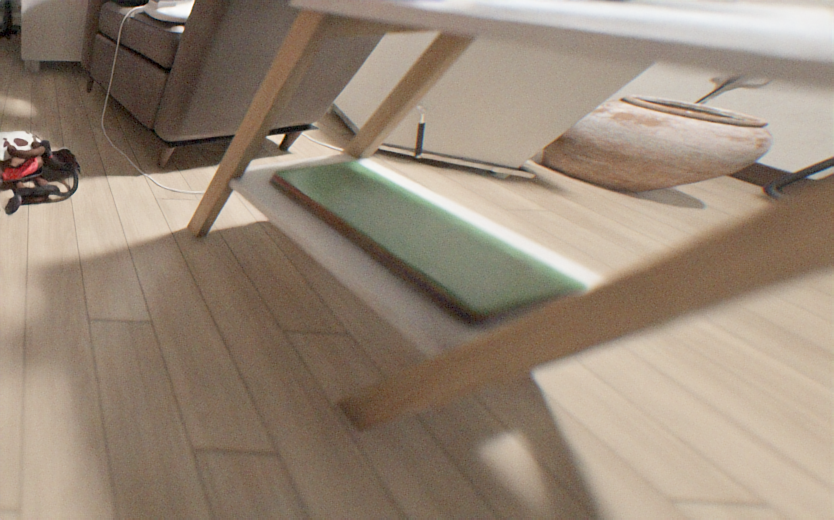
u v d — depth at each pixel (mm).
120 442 418
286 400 459
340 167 600
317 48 450
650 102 851
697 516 367
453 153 938
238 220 765
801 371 497
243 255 677
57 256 671
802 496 382
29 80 1571
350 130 1159
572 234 737
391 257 429
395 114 599
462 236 456
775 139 884
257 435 425
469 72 834
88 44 1274
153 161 977
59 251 682
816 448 419
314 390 470
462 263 417
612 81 738
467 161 924
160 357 506
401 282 417
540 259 423
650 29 221
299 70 469
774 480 393
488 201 833
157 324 550
